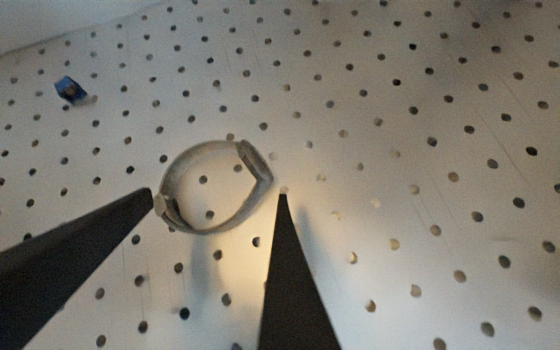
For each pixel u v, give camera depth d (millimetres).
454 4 186
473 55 166
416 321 119
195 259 141
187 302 134
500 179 137
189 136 170
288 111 168
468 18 177
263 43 191
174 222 139
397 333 118
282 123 165
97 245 81
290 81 176
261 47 190
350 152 152
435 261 127
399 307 122
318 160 153
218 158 161
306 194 147
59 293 68
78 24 216
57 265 67
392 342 117
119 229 91
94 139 178
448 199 137
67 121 186
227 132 167
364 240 134
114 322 134
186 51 197
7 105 199
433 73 165
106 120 182
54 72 206
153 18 215
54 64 209
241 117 170
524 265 122
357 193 143
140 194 103
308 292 52
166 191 147
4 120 194
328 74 174
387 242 133
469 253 127
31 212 163
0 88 206
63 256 68
